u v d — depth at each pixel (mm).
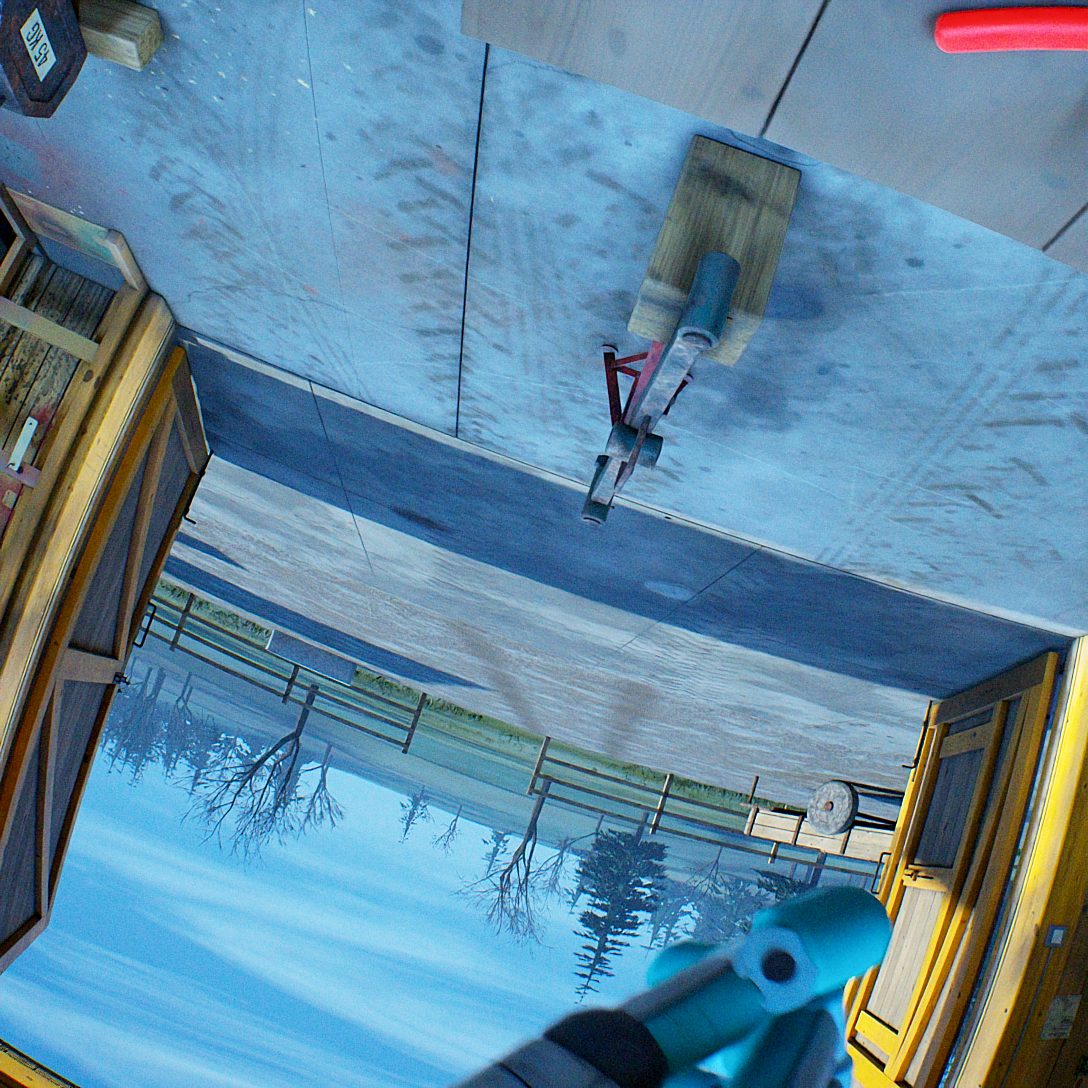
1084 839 3129
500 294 2545
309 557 7378
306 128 2136
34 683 3015
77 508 3082
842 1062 188
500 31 463
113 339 3179
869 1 384
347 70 1911
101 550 3389
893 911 4559
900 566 3472
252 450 4908
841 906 187
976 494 2761
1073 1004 2964
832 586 3889
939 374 2253
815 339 2282
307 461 4683
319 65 1921
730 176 1753
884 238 1885
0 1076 1896
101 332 3258
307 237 2597
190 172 2480
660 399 1872
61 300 3449
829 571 3726
